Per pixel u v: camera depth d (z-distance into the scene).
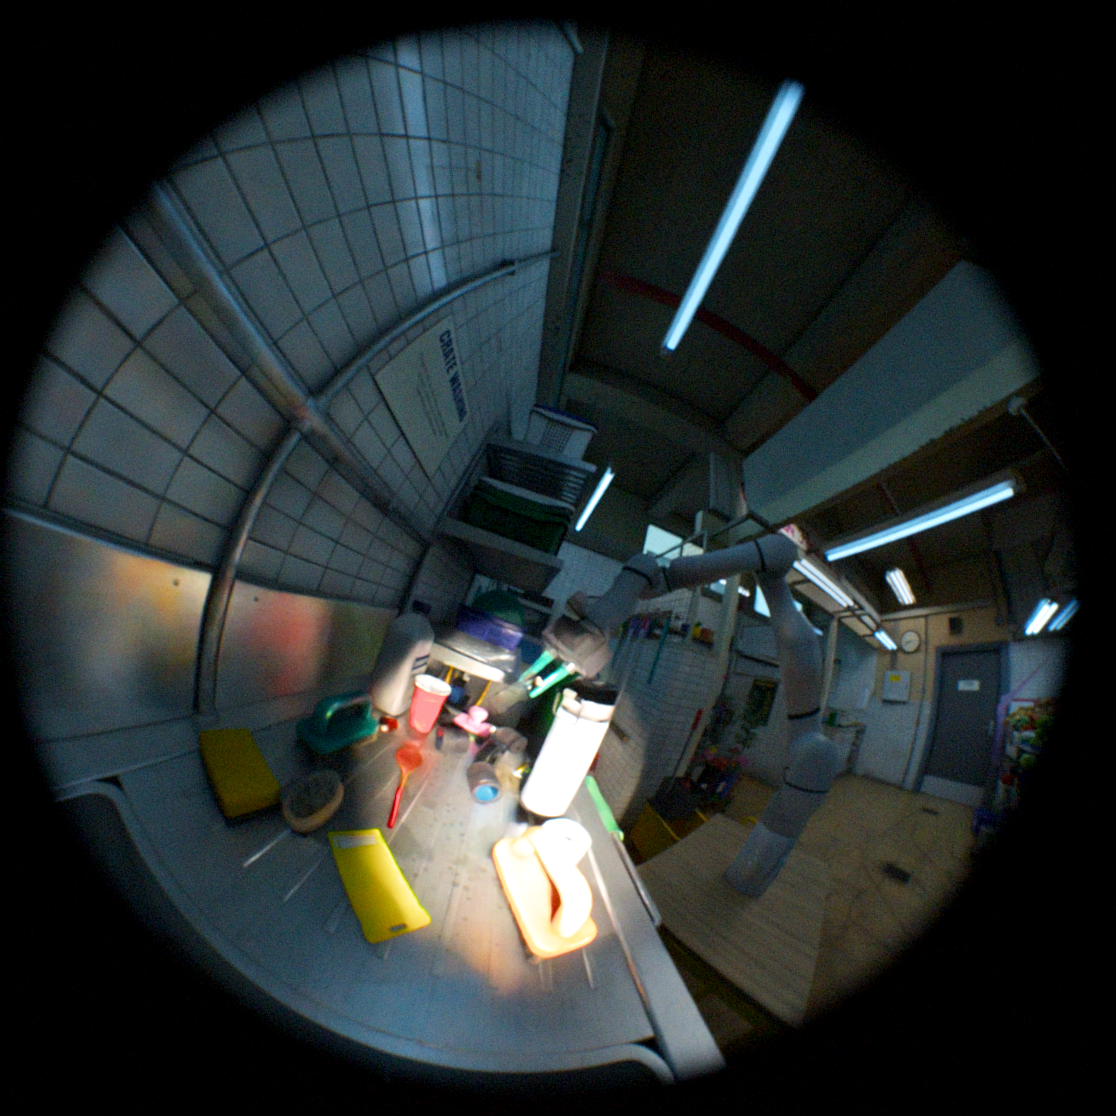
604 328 1.419
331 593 0.372
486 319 0.448
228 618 0.145
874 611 1.529
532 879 0.113
